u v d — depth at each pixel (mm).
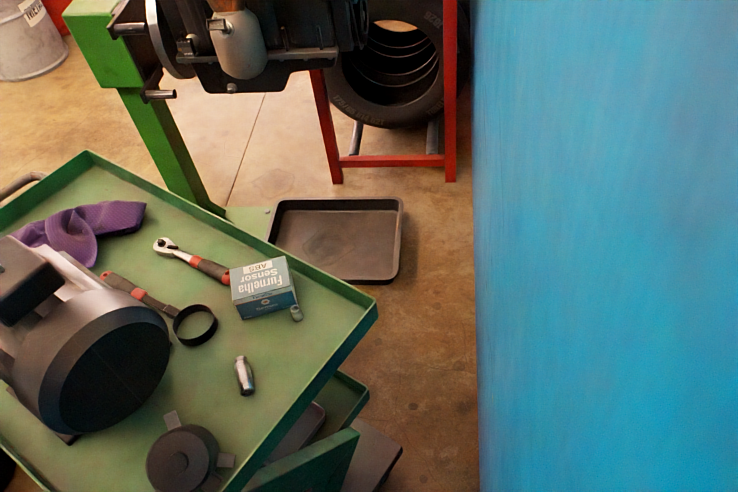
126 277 1119
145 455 884
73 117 2788
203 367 972
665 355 180
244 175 2395
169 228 1193
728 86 140
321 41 1371
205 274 1103
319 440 1173
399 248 1978
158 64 1500
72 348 759
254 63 1302
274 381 941
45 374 751
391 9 1961
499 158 854
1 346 805
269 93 2756
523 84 558
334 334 987
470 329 1814
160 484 794
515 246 622
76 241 1148
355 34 1367
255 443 878
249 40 1263
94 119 2761
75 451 901
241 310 1005
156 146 1752
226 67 1309
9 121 2818
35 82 3024
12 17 2836
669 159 177
